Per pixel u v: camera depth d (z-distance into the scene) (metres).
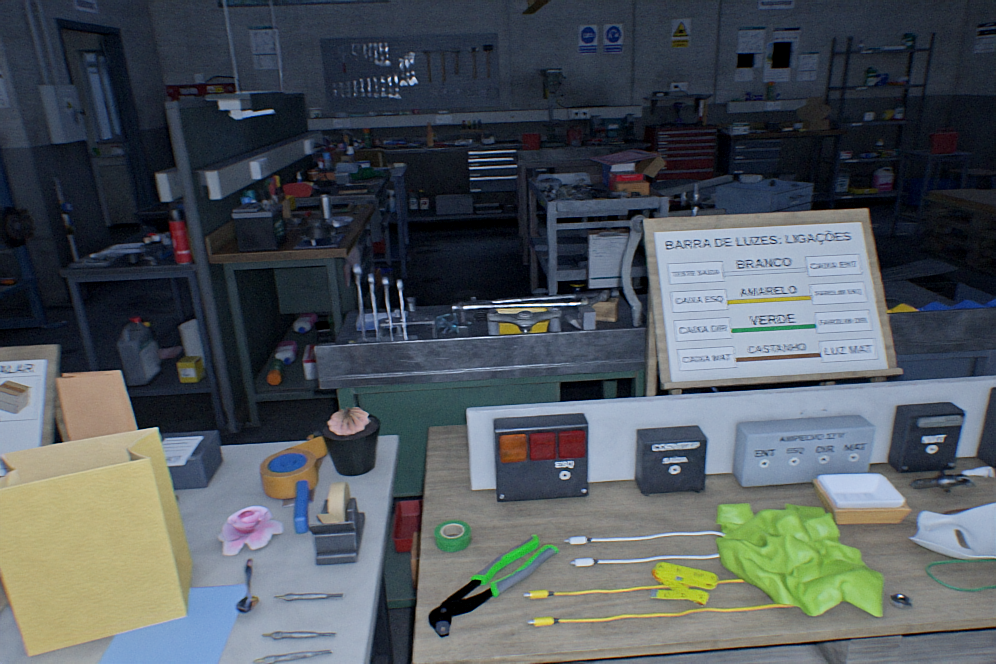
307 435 3.236
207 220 3.039
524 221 5.957
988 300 4.724
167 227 3.748
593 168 5.884
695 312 1.334
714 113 7.906
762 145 7.479
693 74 7.746
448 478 1.354
